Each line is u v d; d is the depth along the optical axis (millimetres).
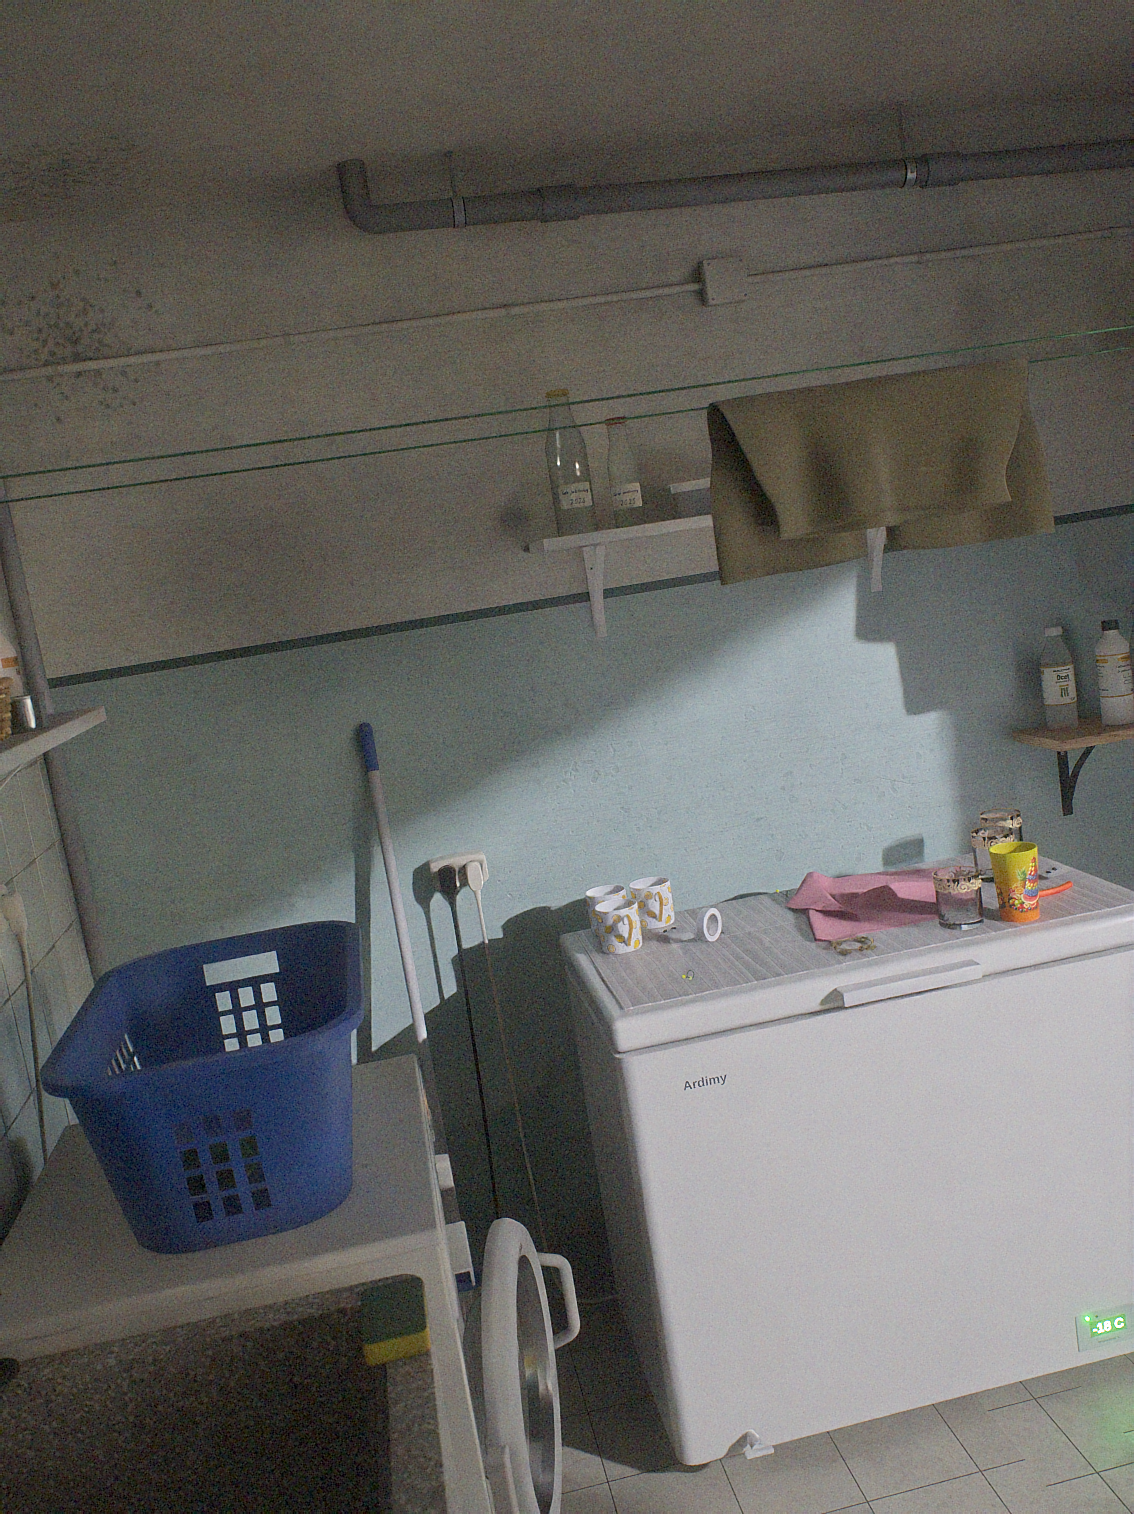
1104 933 2232
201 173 2311
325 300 2523
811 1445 2308
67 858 2424
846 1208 2224
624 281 2610
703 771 2768
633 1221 2269
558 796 2724
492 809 2705
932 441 1921
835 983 2164
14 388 2454
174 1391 1393
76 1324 1474
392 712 2645
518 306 2565
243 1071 1508
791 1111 2185
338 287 2524
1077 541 2837
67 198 2332
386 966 2711
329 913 2678
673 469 2675
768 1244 2209
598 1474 2319
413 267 2541
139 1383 1385
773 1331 2232
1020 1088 2249
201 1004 1997
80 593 2520
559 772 2717
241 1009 2005
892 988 2144
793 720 2785
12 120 1946
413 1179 1666
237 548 2556
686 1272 2192
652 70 2154
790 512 1895
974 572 2808
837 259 2674
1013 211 2720
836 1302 2245
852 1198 2224
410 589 2620
